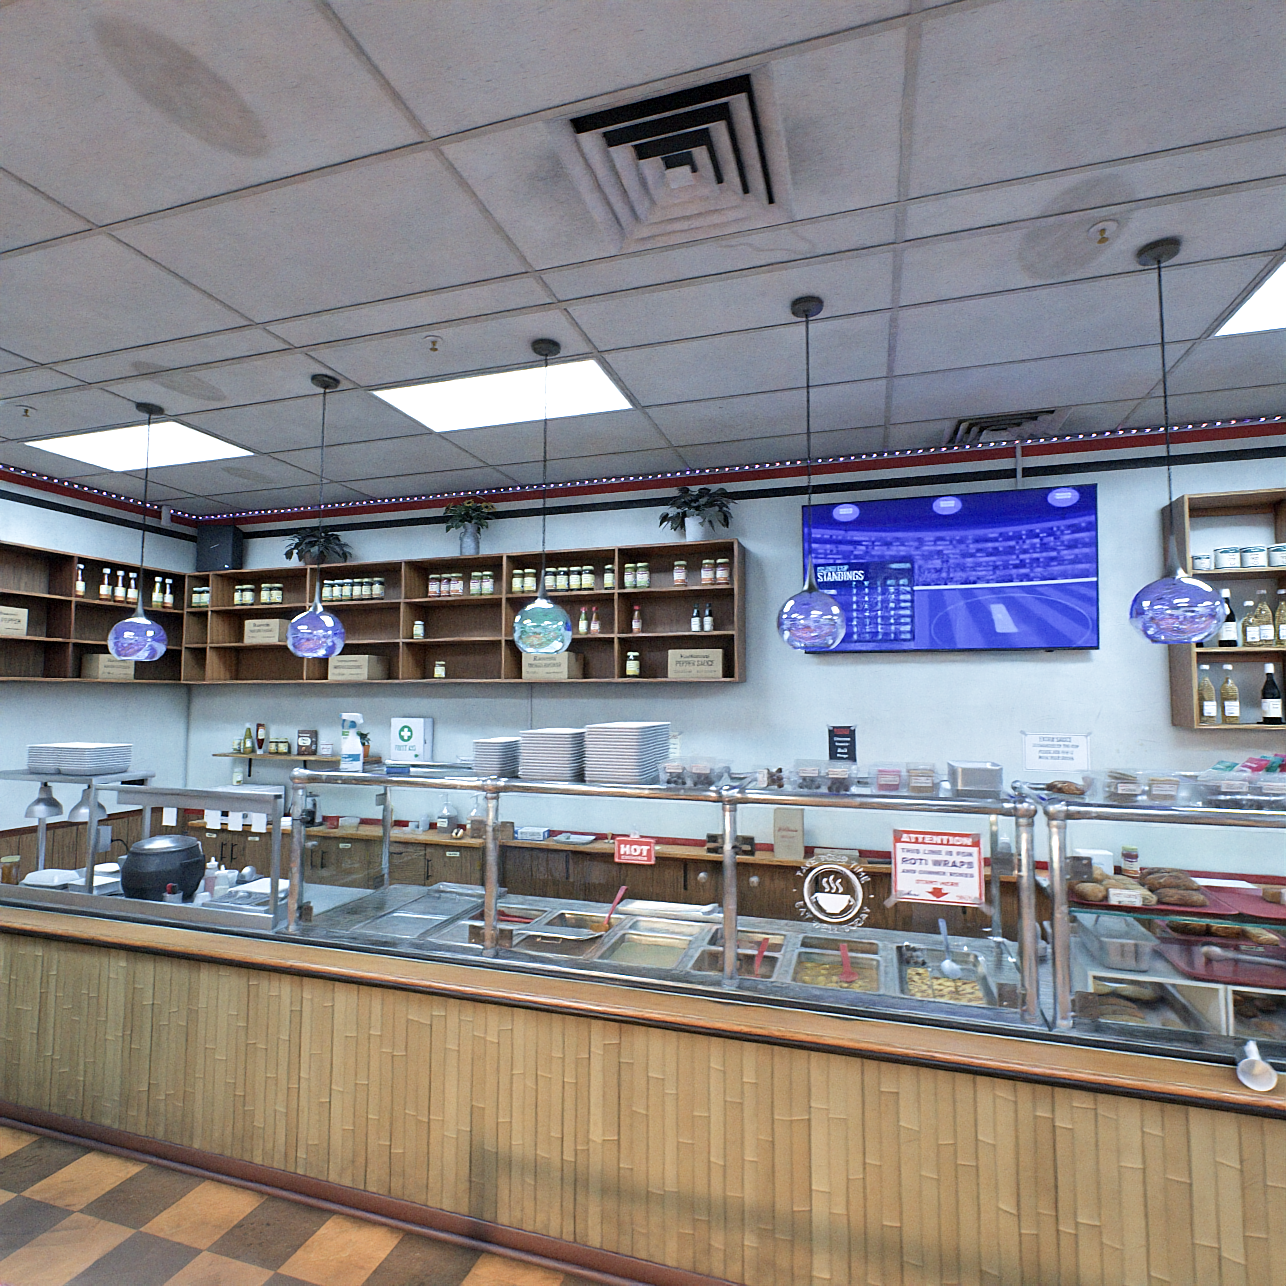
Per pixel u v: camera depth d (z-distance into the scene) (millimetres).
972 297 2616
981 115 1802
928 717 4126
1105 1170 1925
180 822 5692
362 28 1571
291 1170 2687
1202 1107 1856
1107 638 3884
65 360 3136
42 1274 2315
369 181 2038
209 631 5402
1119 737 3836
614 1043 2352
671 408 3648
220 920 3055
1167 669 3792
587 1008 2344
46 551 4594
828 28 1569
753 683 4439
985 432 3986
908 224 2220
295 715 5461
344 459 4454
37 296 2633
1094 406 3609
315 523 5526
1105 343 2965
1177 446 3846
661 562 4660
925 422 3815
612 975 2523
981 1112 2023
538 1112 2415
